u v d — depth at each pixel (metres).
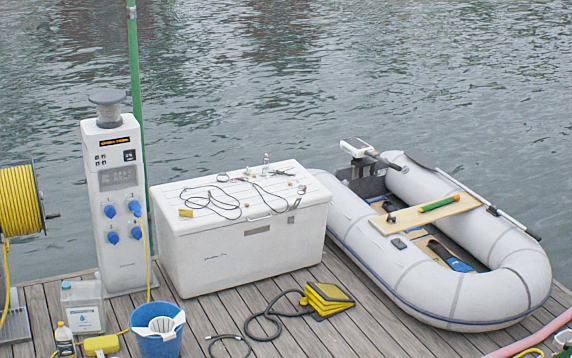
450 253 3.816
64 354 2.904
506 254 3.386
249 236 3.429
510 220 3.572
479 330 3.004
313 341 3.136
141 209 3.344
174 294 3.500
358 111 7.411
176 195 3.511
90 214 5.126
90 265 4.442
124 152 3.168
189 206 3.387
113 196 3.241
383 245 3.462
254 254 3.500
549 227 4.912
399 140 6.627
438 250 3.832
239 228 3.374
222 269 3.444
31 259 4.469
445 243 3.984
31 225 3.045
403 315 3.318
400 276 3.245
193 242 3.279
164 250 3.581
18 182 3.015
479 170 5.947
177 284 3.420
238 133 6.767
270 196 3.516
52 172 5.821
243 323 3.272
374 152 4.255
